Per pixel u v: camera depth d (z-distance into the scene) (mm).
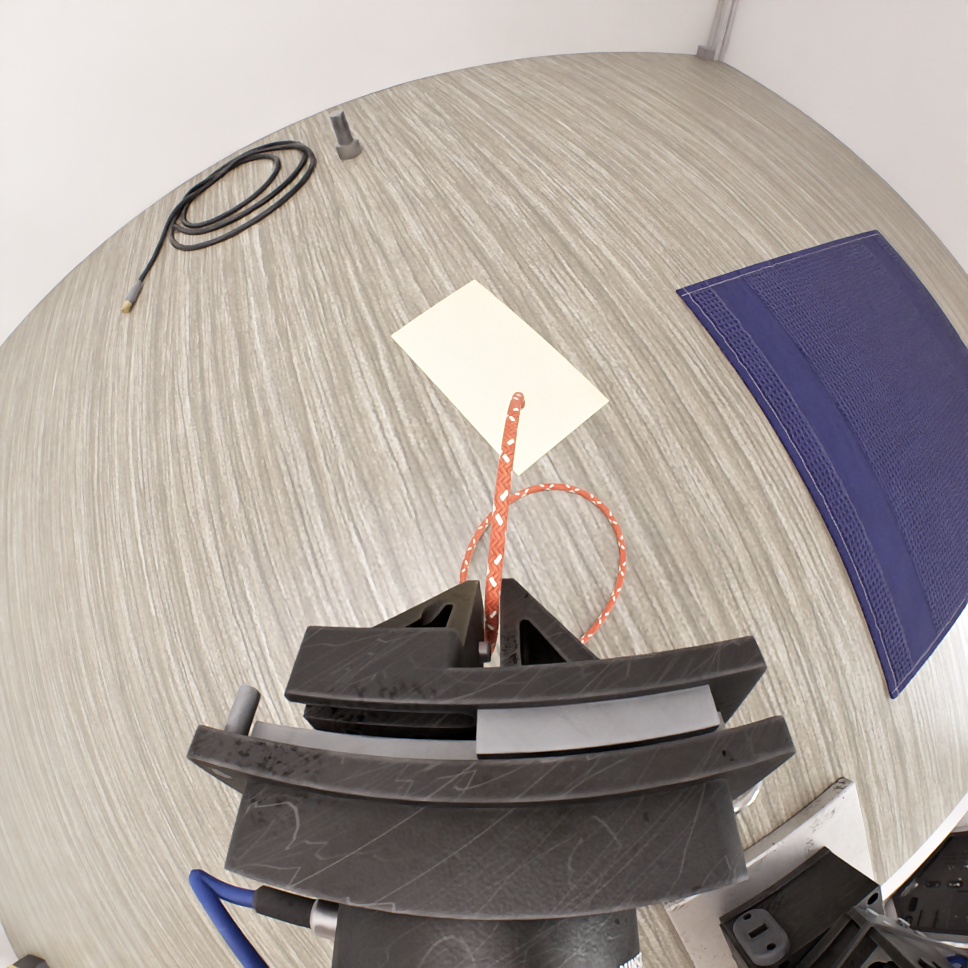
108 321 371
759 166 375
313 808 50
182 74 294
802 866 158
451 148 395
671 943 165
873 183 379
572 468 277
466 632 87
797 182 367
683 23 439
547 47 476
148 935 162
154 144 364
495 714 63
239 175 430
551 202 353
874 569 234
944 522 235
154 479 298
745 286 311
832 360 286
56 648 257
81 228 392
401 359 309
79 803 208
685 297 309
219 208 407
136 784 220
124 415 323
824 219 345
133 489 298
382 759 55
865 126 351
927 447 256
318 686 66
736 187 359
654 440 279
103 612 267
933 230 348
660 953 163
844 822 166
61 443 325
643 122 404
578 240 336
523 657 117
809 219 344
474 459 283
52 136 239
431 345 310
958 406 264
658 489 269
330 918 52
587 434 283
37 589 277
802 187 363
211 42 275
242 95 378
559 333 307
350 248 352
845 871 129
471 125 411
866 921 79
